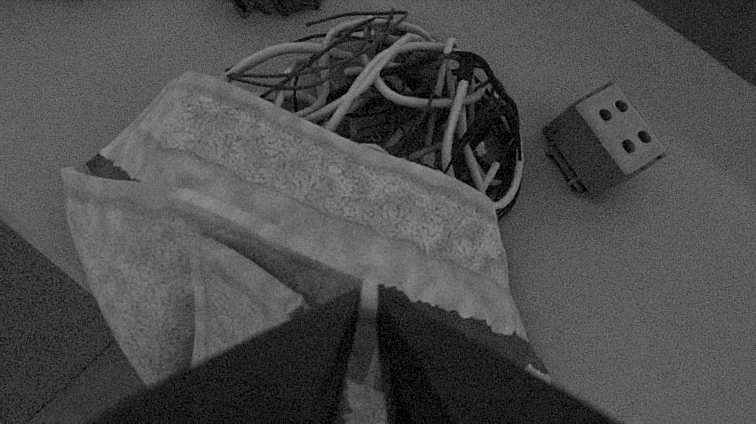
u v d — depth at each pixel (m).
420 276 0.172
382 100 0.248
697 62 0.304
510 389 0.050
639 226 0.252
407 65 0.201
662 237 0.253
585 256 0.240
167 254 0.133
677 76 0.296
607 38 0.296
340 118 0.187
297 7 0.254
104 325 0.431
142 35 0.234
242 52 0.242
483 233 0.187
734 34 0.321
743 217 0.268
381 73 0.198
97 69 0.224
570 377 0.217
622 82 0.286
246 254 0.128
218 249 0.121
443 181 0.178
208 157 0.167
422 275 0.172
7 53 0.218
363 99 0.232
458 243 0.180
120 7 0.237
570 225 0.244
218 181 0.165
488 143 0.252
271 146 0.171
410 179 0.176
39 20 0.227
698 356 0.233
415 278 0.171
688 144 0.279
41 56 0.221
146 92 0.225
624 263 0.243
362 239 0.165
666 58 0.300
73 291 0.441
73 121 0.213
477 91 0.232
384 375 0.085
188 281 0.138
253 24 0.249
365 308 0.095
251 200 0.163
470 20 0.279
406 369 0.065
